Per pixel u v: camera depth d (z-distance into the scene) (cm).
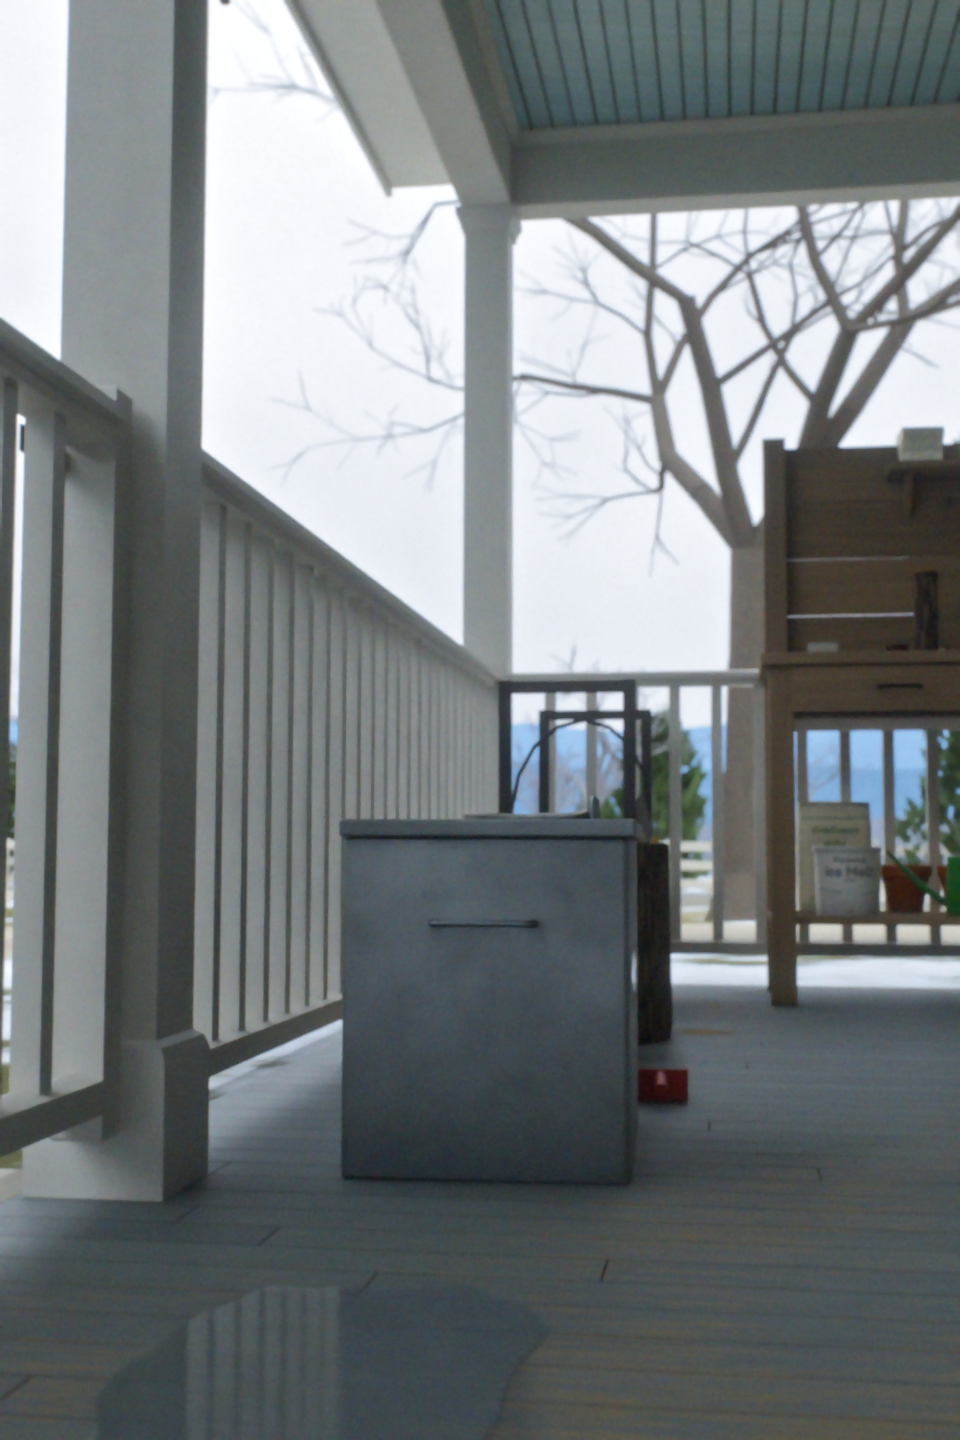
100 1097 178.4
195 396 201.2
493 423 487.4
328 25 429.5
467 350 490.2
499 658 481.9
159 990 186.8
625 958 193.5
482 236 492.1
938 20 425.2
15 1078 166.5
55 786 170.7
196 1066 194.4
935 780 465.9
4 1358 126.1
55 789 170.7
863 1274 151.8
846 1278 150.4
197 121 202.8
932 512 463.3
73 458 184.9
